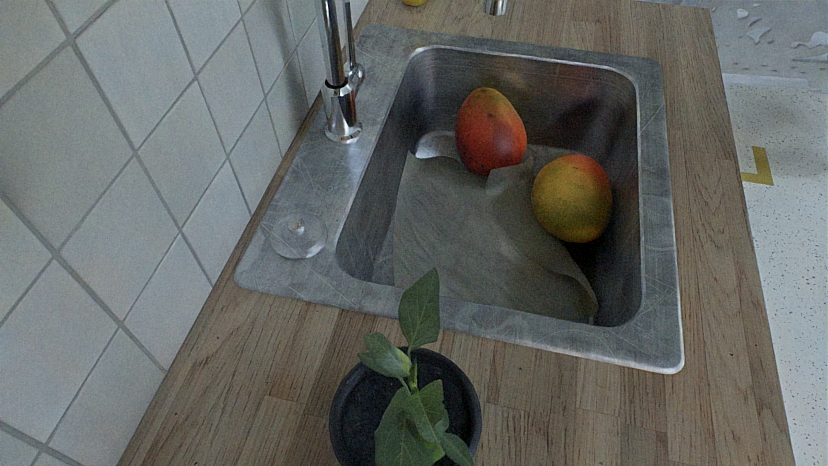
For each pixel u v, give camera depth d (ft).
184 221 1.702
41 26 1.083
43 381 1.250
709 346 1.807
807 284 5.449
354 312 1.895
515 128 2.805
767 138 6.771
